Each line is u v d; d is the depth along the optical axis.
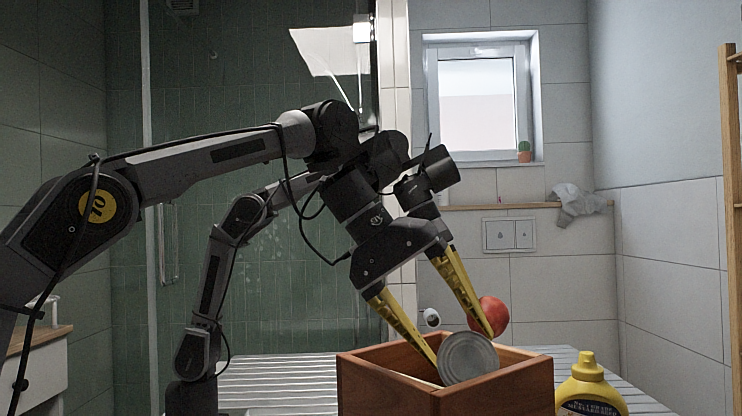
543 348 1.320
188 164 0.429
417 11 2.417
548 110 2.399
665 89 1.783
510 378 0.543
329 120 0.535
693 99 1.628
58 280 0.332
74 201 0.348
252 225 0.817
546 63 2.402
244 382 1.123
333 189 0.565
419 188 0.821
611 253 2.187
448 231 0.778
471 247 2.197
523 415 0.555
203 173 0.440
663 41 1.784
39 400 1.311
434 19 2.415
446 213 2.202
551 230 2.192
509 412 0.540
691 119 1.642
